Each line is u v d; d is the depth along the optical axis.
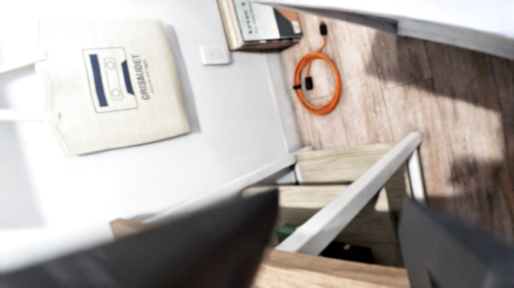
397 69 0.957
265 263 0.300
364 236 0.679
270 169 1.038
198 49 0.964
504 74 0.741
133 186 0.743
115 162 0.718
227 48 1.064
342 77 1.103
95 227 0.661
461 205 0.900
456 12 0.204
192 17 0.963
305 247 0.384
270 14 1.083
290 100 1.287
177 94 0.842
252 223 0.053
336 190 0.706
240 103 1.073
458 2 0.201
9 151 0.554
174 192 0.827
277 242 0.894
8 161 0.550
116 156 0.722
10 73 0.570
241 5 1.013
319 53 1.123
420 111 0.936
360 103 1.077
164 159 0.818
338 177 1.048
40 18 0.603
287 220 0.843
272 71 1.220
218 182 0.947
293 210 0.819
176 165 0.844
